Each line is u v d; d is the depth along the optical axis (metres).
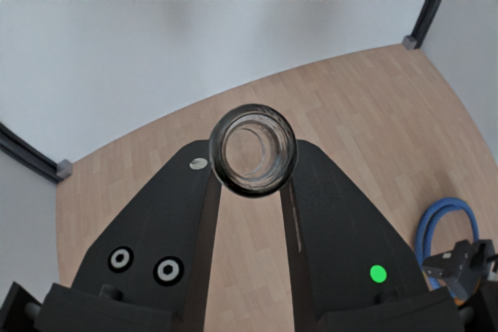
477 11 0.275
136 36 0.347
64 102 0.382
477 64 0.355
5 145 0.328
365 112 0.489
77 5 0.245
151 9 0.316
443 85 0.496
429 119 0.460
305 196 0.069
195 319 0.051
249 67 0.518
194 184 0.075
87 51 0.323
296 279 0.062
